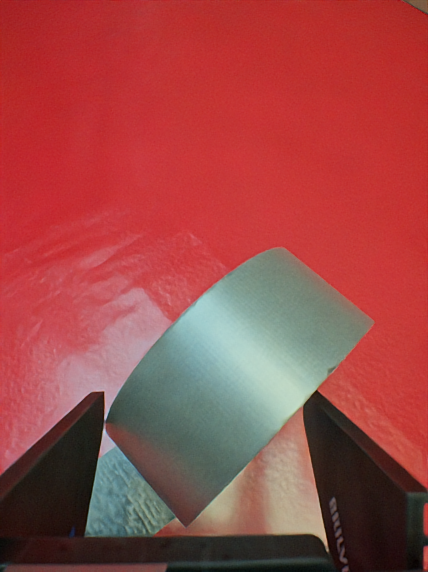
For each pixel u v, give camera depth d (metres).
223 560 0.060
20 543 0.063
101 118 0.296
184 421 0.116
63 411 0.201
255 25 0.357
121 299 0.230
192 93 0.312
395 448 0.199
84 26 0.347
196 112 0.303
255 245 0.250
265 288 0.127
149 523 0.180
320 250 0.251
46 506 0.086
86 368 0.211
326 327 0.123
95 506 0.182
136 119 0.297
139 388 0.122
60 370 0.210
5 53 0.326
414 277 0.245
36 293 0.230
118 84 0.314
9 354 0.213
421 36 0.362
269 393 0.111
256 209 0.263
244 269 0.130
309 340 0.119
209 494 0.114
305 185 0.274
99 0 0.366
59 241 0.246
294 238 0.254
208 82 0.319
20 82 0.311
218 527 0.181
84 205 0.259
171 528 0.180
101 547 0.063
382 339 0.225
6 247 0.243
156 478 0.128
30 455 0.084
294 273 0.137
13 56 0.325
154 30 0.348
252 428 0.110
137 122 0.295
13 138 0.283
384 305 0.235
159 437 0.121
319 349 0.117
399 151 0.293
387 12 0.377
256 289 0.126
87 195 0.263
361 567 0.086
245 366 0.114
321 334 0.121
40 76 0.315
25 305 0.226
